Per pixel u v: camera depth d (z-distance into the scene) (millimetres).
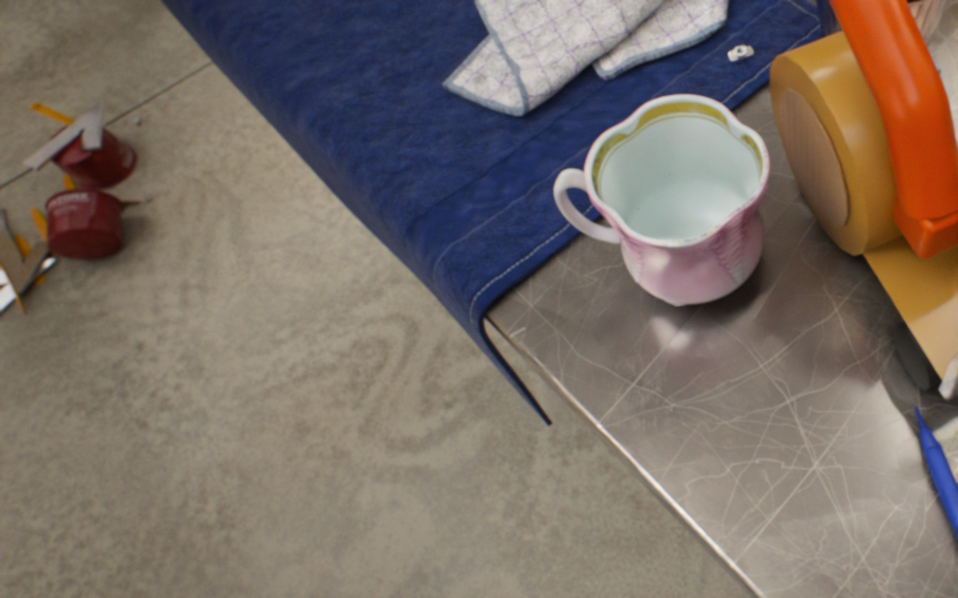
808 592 372
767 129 506
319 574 1139
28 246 1417
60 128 1550
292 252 1402
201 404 1268
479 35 545
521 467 1209
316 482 1204
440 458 1218
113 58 1637
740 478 399
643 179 436
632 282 454
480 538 1159
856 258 459
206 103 1574
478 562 1143
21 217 1449
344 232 1421
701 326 440
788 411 415
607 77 521
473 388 1272
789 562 379
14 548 1165
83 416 1262
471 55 529
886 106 346
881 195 384
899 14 341
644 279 421
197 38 643
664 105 410
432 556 1148
